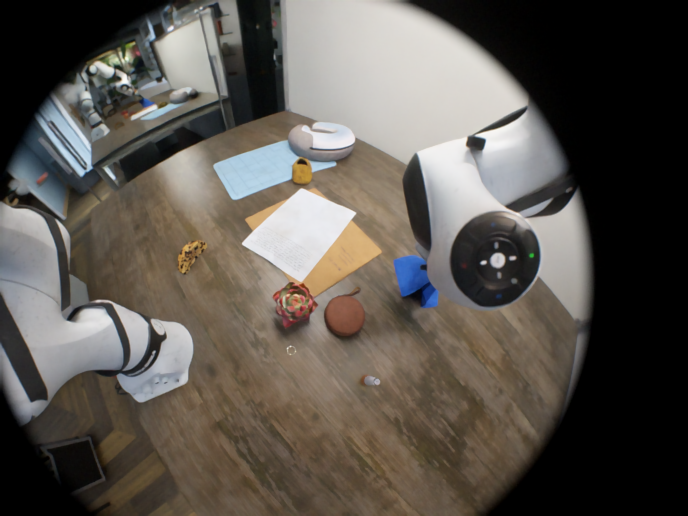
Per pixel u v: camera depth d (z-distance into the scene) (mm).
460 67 311
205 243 513
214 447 319
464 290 114
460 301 127
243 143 801
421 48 345
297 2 437
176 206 623
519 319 395
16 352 80
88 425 936
